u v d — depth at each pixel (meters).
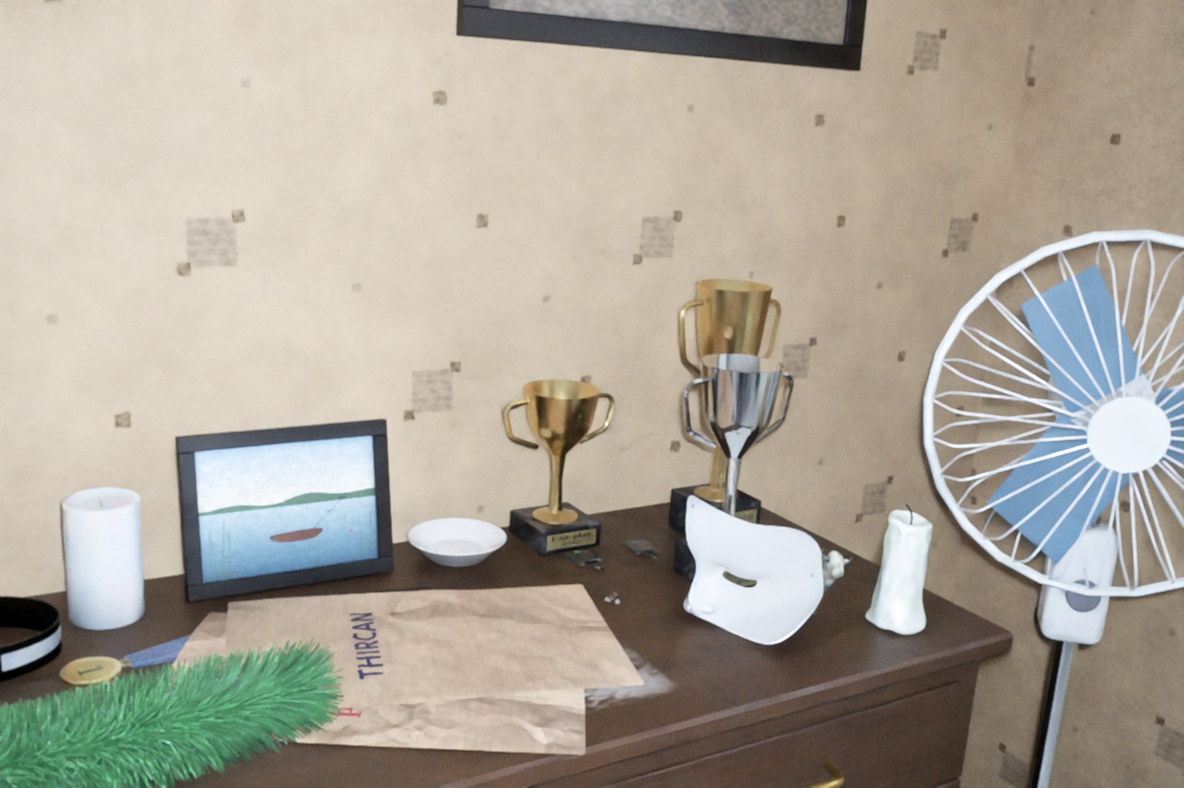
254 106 1.124
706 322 1.305
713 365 1.229
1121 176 1.540
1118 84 1.532
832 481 1.651
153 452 1.153
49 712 0.767
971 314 1.719
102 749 0.766
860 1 1.451
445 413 1.310
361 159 1.191
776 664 1.062
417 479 1.312
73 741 0.761
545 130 1.291
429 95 1.212
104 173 1.069
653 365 1.442
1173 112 1.467
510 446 1.364
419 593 1.159
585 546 1.314
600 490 1.446
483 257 1.289
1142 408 1.147
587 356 1.390
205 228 1.128
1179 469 1.498
